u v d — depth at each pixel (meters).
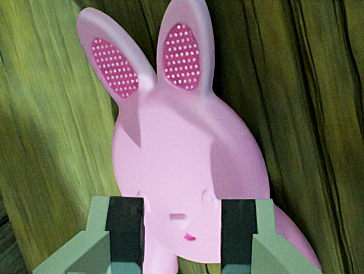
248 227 0.229
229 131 0.250
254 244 0.227
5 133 0.329
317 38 0.237
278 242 0.223
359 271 0.263
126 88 0.267
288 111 0.252
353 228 0.257
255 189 0.253
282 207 0.269
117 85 0.268
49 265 0.214
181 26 0.245
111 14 0.274
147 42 0.271
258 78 0.253
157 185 0.265
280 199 0.268
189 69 0.250
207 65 0.246
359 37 0.230
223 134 0.250
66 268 0.213
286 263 0.215
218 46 0.256
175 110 0.254
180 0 0.240
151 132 0.260
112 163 0.280
